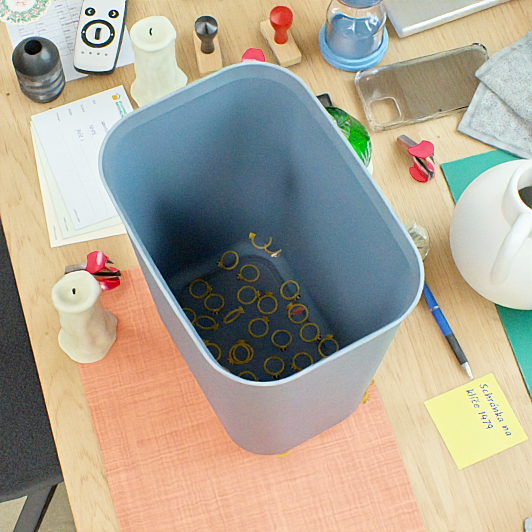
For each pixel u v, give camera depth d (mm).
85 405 1380
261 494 1341
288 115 1220
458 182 1477
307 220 1313
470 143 1498
